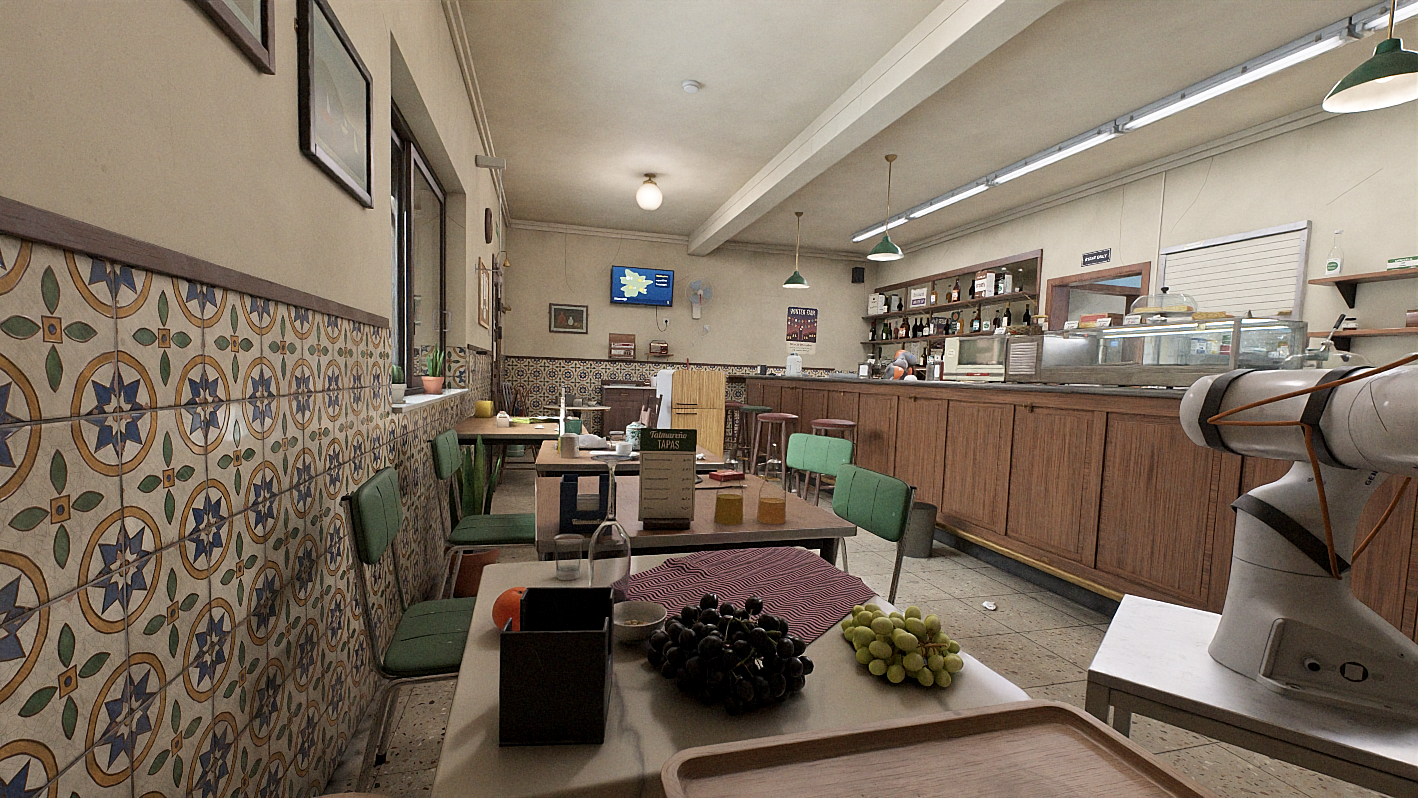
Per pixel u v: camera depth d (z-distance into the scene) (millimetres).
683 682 604
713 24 3212
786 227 7527
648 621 776
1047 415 3148
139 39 787
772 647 610
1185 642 856
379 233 1920
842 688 651
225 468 1014
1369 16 2882
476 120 4332
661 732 560
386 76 1976
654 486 1279
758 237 8125
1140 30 3132
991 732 523
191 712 926
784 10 3067
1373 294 3631
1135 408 2666
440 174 3542
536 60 3652
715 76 3772
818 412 5790
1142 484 2643
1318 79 3557
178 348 880
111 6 736
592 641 531
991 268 6746
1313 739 633
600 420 8143
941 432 3975
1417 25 3009
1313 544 723
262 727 1162
